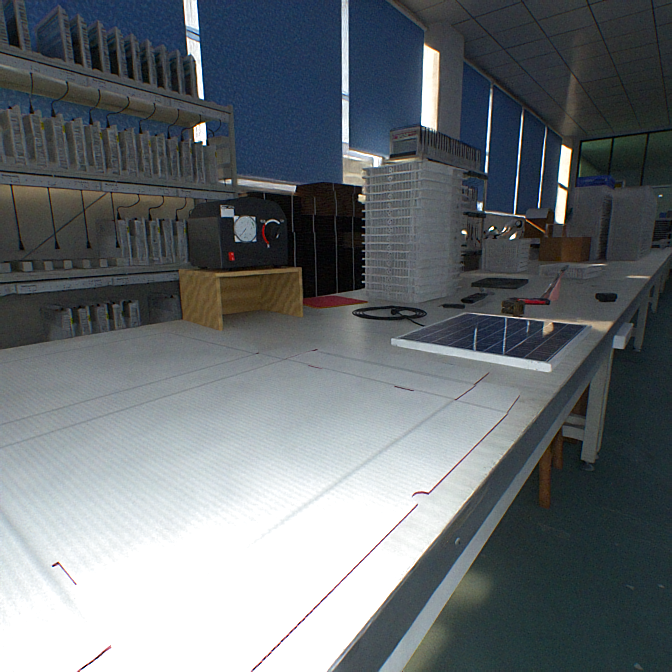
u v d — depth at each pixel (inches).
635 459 73.88
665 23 220.25
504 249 119.56
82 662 10.01
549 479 60.40
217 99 131.60
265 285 58.76
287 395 26.91
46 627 10.92
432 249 64.58
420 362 33.74
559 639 41.05
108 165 95.63
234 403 25.68
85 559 13.24
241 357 35.64
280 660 10.14
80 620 11.13
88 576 12.57
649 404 97.82
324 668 9.94
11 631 10.82
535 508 60.83
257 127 144.77
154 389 28.20
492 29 224.96
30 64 75.83
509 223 270.26
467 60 257.67
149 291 124.86
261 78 143.43
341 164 181.44
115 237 99.31
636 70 282.59
